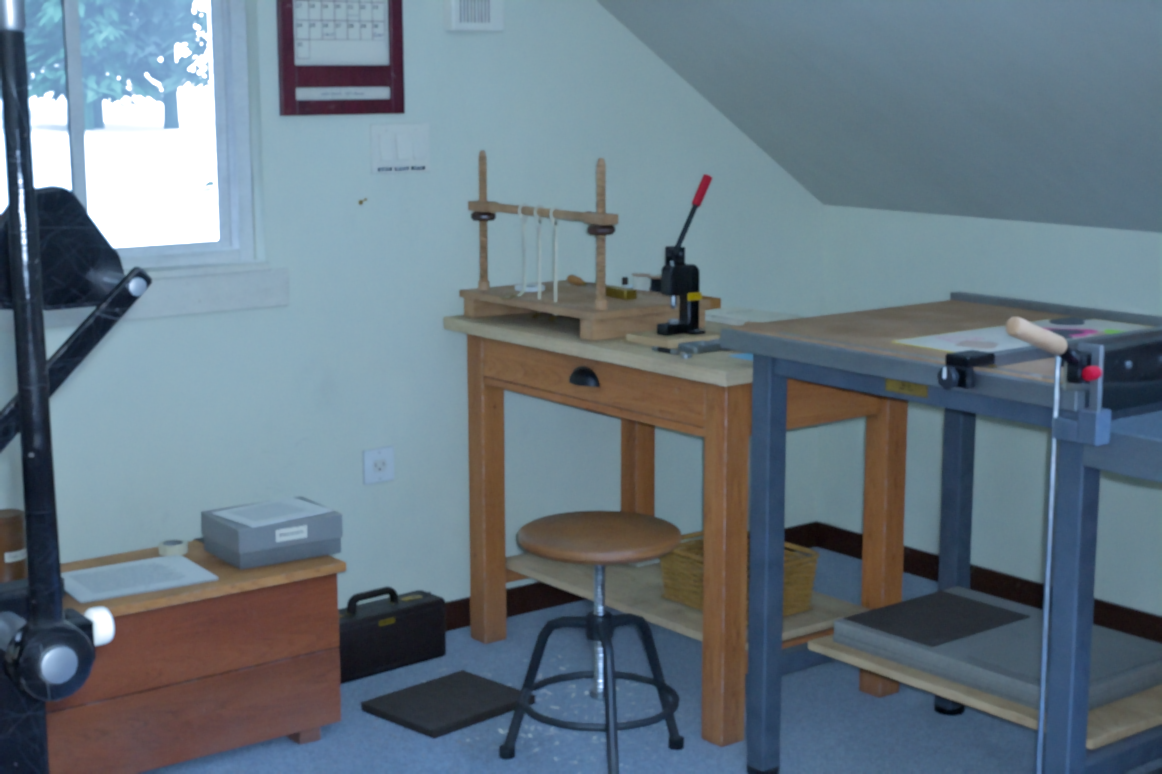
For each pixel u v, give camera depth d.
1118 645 3.411
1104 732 3.092
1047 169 4.200
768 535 3.466
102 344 3.819
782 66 4.349
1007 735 3.780
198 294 3.925
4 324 3.668
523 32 4.376
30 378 1.308
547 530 3.494
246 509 3.783
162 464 3.945
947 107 4.138
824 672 4.173
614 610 4.648
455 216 4.329
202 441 3.997
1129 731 3.122
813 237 5.091
